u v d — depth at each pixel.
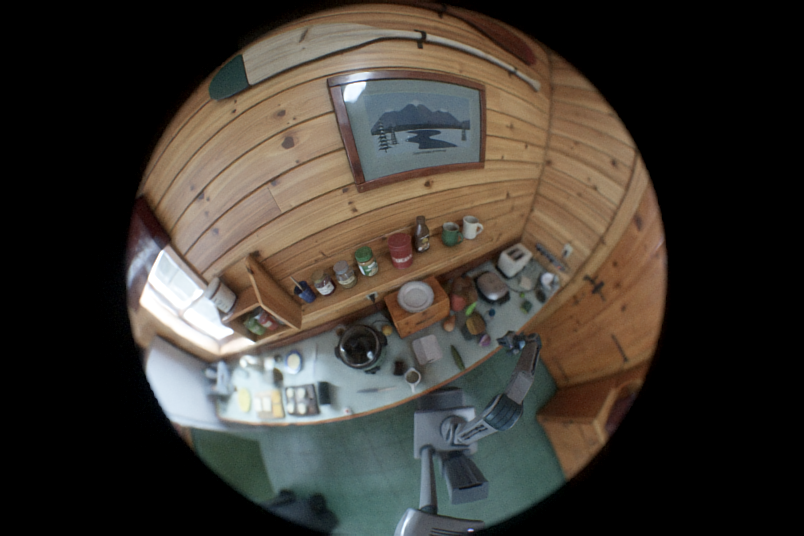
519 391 0.266
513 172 0.650
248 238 0.417
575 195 0.524
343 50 0.126
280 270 0.574
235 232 0.374
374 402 0.673
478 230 0.763
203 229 0.282
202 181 0.192
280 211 0.424
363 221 0.591
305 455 0.797
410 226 0.695
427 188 0.585
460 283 0.903
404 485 0.585
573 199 0.552
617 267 0.326
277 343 0.897
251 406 0.586
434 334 0.898
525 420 0.794
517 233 1.141
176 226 0.185
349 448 0.928
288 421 0.564
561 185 0.599
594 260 0.510
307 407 0.636
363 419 1.173
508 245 1.172
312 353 0.907
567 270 0.784
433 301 0.851
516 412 0.216
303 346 0.947
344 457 0.843
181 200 0.161
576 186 0.486
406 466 0.760
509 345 0.563
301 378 0.784
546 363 1.092
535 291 0.917
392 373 0.779
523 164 0.623
